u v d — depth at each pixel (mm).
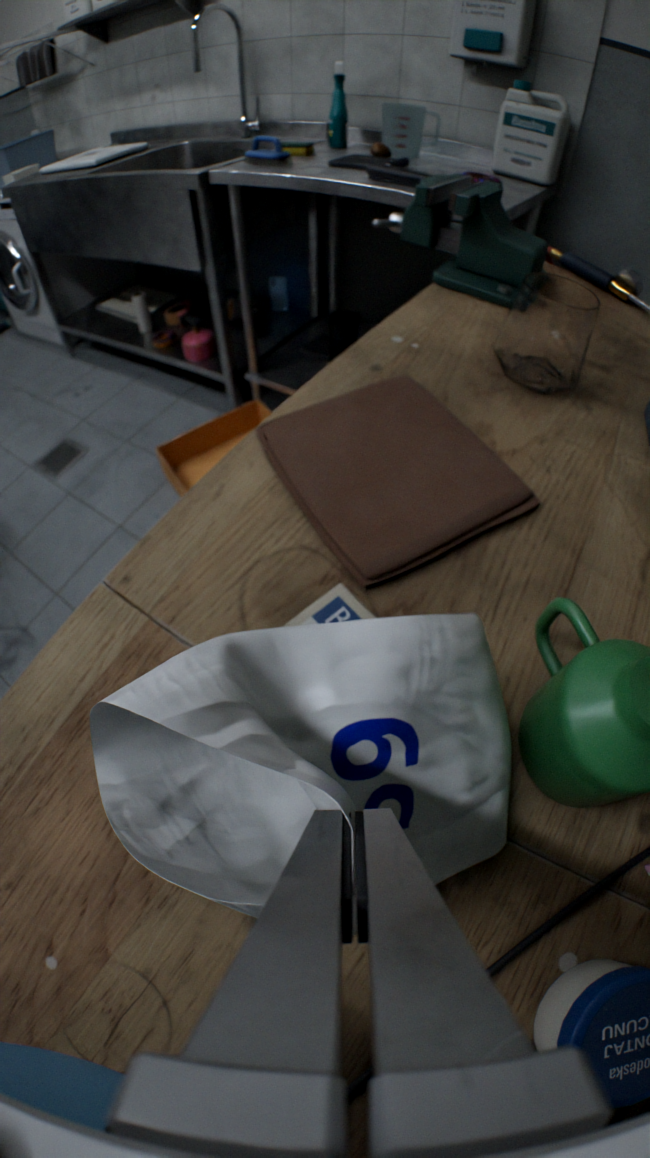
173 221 1074
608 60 643
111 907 201
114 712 158
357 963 193
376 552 306
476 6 620
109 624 288
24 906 195
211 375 1562
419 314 497
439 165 964
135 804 150
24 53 1046
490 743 206
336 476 340
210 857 148
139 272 2040
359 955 195
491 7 608
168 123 1334
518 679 274
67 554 1380
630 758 179
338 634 186
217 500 342
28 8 911
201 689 134
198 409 1738
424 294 528
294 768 107
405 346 457
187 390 1807
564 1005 159
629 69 634
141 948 191
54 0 876
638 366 471
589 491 356
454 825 198
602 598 304
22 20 968
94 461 1597
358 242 1473
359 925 73
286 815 177
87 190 1089
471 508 327
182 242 1123
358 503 327
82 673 270
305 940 60
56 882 205
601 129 802
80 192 1112
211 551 318
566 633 290
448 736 193
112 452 1619
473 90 874
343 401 384
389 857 83
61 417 1745
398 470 344
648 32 524
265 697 171
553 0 566
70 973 179
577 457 377
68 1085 71
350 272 1594
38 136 1312
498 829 214
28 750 242
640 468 375
